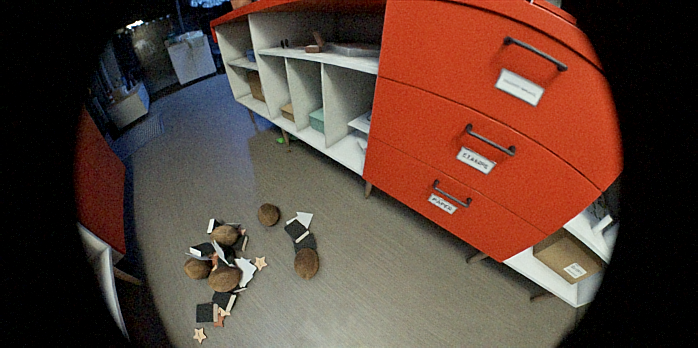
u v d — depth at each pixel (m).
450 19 0.237
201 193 0.885
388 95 0.425
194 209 0.804
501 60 0.224
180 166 1.030
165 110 1.772
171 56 1.953
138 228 0.649
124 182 0.787
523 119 0.250
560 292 0.329
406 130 0.452
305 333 0.495
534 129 0.242
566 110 0.179
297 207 0.877
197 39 2.154
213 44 2.648
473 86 0.286
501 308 0.524
